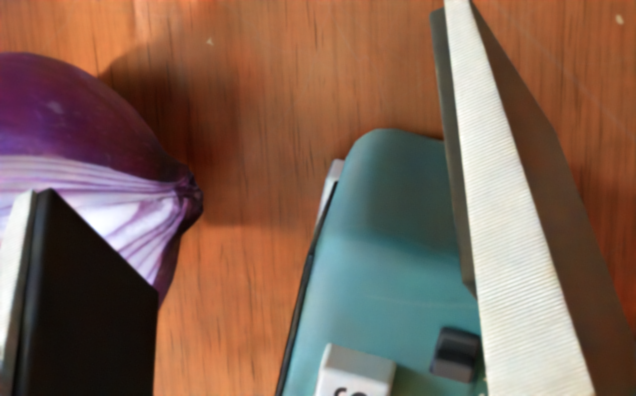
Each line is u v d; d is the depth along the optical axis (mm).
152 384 156
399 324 286
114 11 335
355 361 287
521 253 112
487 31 137
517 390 104
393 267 283
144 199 311
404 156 315
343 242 285
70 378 142
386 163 311
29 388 136
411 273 283
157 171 308
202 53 336
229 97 340
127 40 338
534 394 103
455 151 125
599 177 333
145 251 311
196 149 348
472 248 115
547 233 114
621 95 323
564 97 326
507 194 117
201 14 332
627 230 338
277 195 349
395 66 330
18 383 136
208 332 370
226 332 369
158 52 338
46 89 301
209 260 361
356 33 328
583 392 101
